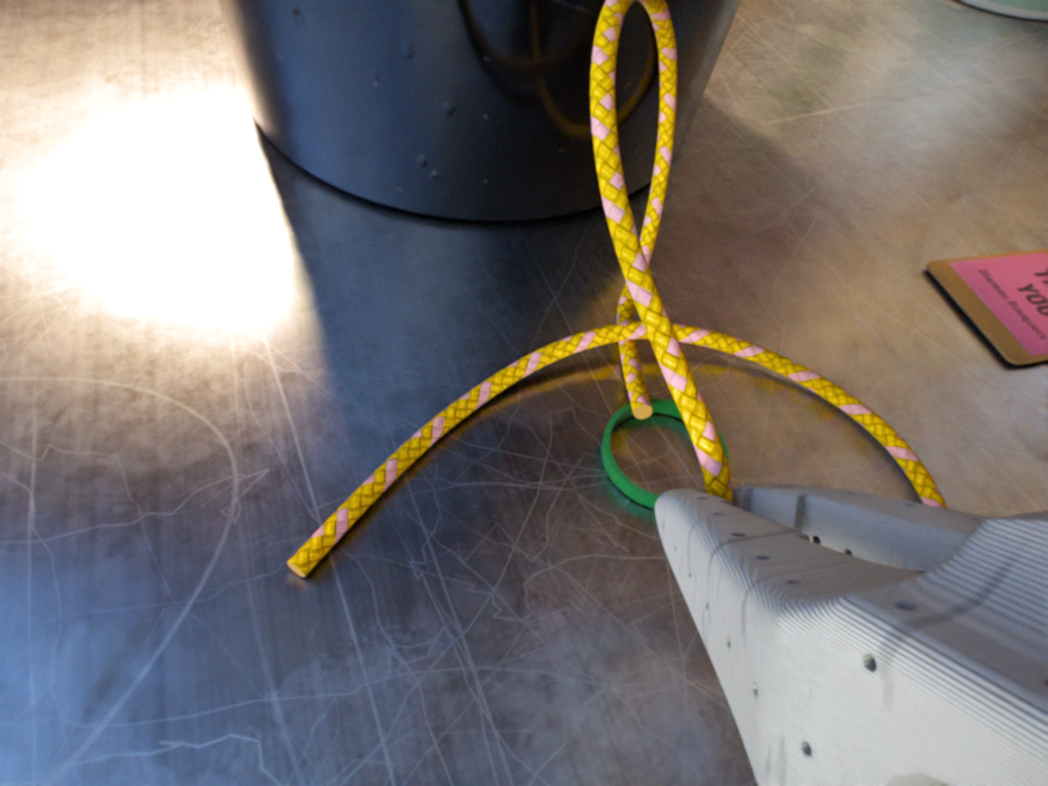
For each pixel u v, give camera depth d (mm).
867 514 111
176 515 155
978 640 57
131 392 173
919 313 221
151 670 135
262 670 137
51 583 143
